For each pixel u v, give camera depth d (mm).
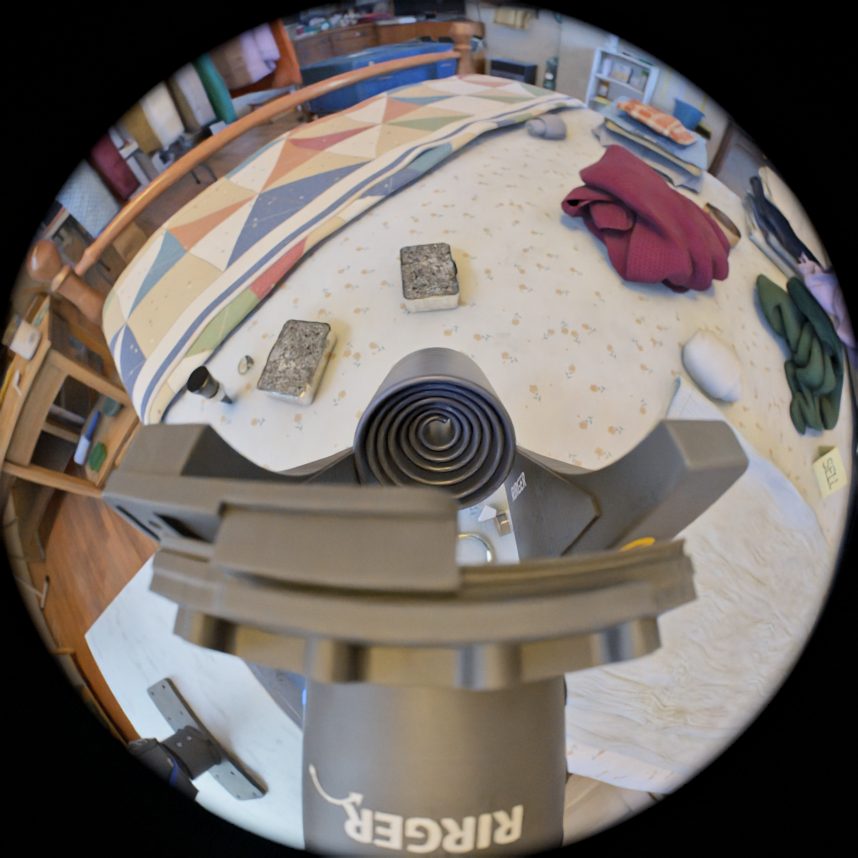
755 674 165
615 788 328
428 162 396
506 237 354
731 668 179
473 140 450
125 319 351
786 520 218
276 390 285
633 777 156
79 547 844
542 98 517
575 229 360
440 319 325
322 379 311
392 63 500
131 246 1275
